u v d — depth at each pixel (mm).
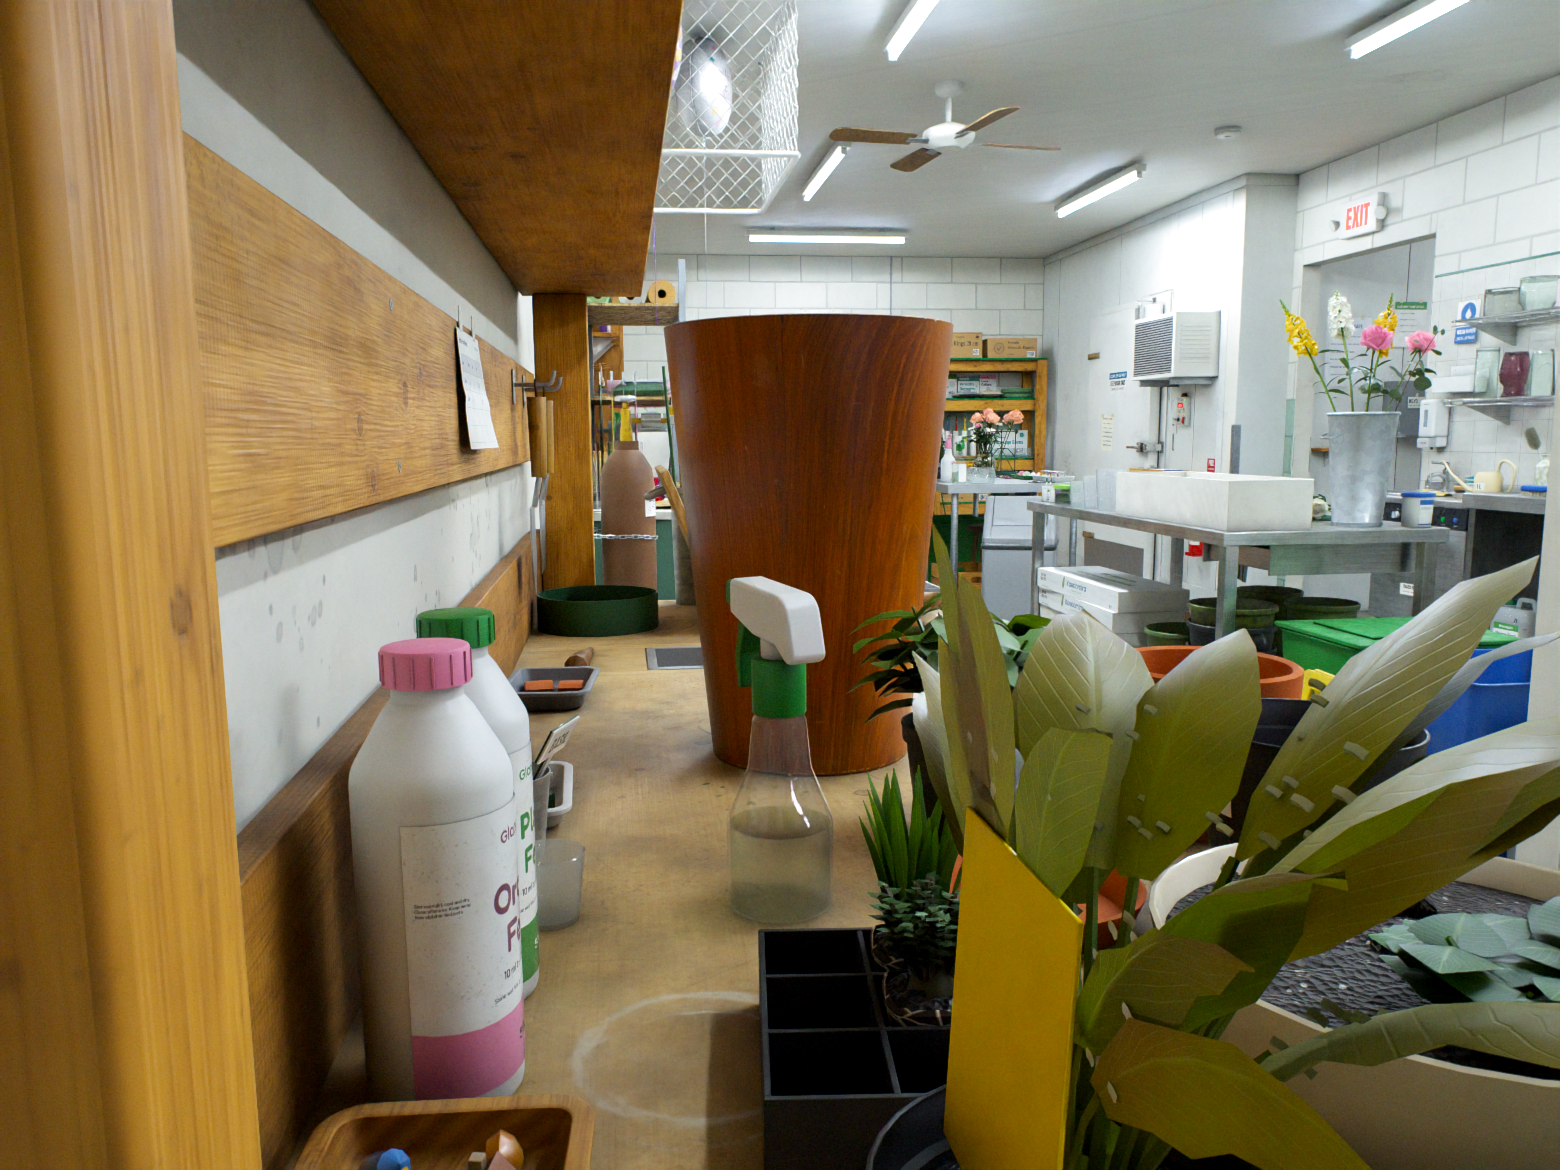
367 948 475
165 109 131
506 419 1405
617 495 3685
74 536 109
